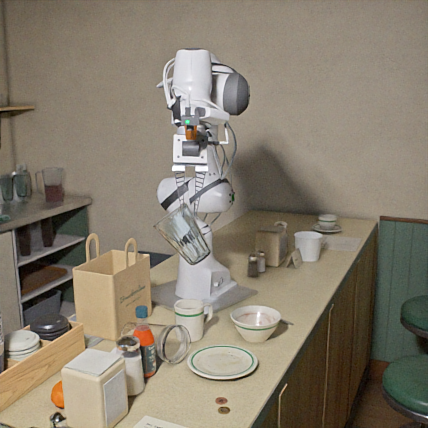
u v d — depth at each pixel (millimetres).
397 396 1687
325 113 2824
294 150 2933
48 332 1342
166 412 1163
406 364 1831
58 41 3403
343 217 2901
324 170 2890
